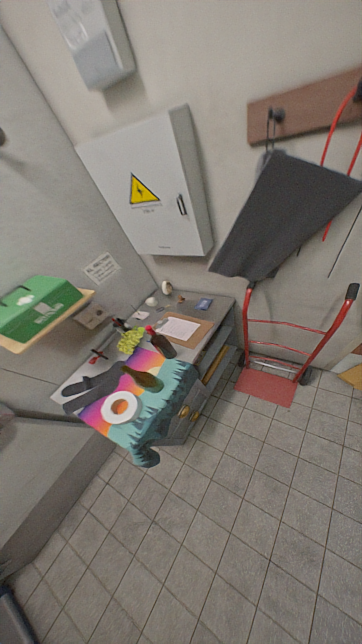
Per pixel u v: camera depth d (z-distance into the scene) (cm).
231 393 162.9
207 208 77.5
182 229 79.7
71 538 125.9
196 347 100.6
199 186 68.9
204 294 127.4
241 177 63.6
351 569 93.7
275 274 88.0
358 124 45.1
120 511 129.0
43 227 77.4
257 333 149.5
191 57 46.3
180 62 47.6
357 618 85.2
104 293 110.5
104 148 63.6
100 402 92.6
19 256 74.3
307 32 38.0
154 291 145.3
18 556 111.1
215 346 140.4
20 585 117.2
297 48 39.9
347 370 152.6
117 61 48.0
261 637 87.6
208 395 152.2
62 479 119.4
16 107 61.5
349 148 48.9
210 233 85.7
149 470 140.5
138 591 104.8
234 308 132.1
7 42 56.1
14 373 86.3
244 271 85.0
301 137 50.5
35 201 72.8
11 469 90.6
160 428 88.4
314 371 158.6
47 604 109.5
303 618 88.3
